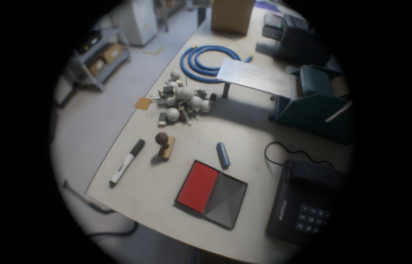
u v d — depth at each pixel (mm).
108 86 1723
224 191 315
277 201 290
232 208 298
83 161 1235
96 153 1280
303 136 390
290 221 260
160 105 435
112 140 1351
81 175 1169
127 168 338
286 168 325
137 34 1950
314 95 277
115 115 1499
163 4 1935
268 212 295
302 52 499
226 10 579
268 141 381
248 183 327
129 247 921
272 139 384
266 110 433
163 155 339
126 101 1596
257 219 289
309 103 299
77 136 1364
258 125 405
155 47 2161
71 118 1477
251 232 276
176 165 345
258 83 343
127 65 1933
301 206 267
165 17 2134
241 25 621
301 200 276
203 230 278
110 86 1722
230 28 649
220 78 348
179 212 295
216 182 312
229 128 399
